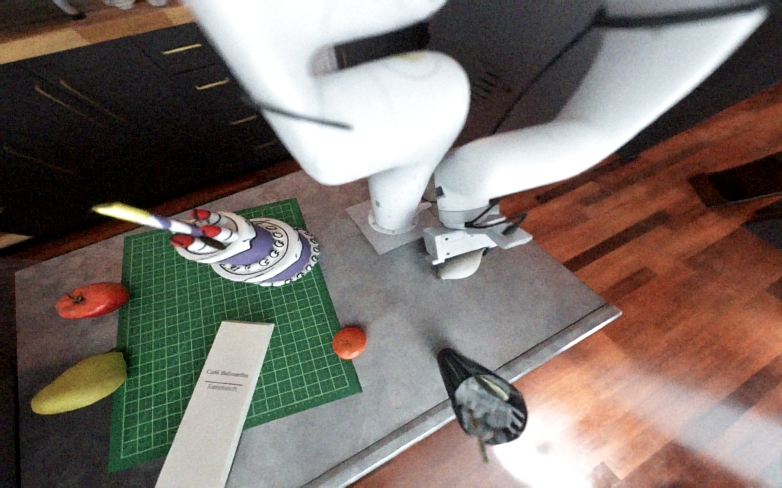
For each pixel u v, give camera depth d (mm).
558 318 358
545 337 346
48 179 964
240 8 70
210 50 802
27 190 968
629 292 1112
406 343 347
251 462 290
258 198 474
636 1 97
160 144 1031
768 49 885
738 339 1012
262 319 365
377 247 402
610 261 1184
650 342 1014
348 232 434
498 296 375
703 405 911
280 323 361
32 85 693
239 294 383
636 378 956
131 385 328
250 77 93
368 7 91
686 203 1328
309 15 84
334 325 358
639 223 1277
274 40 81
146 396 322
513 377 321
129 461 291
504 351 339
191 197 1431
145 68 771
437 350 342
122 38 685
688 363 976
